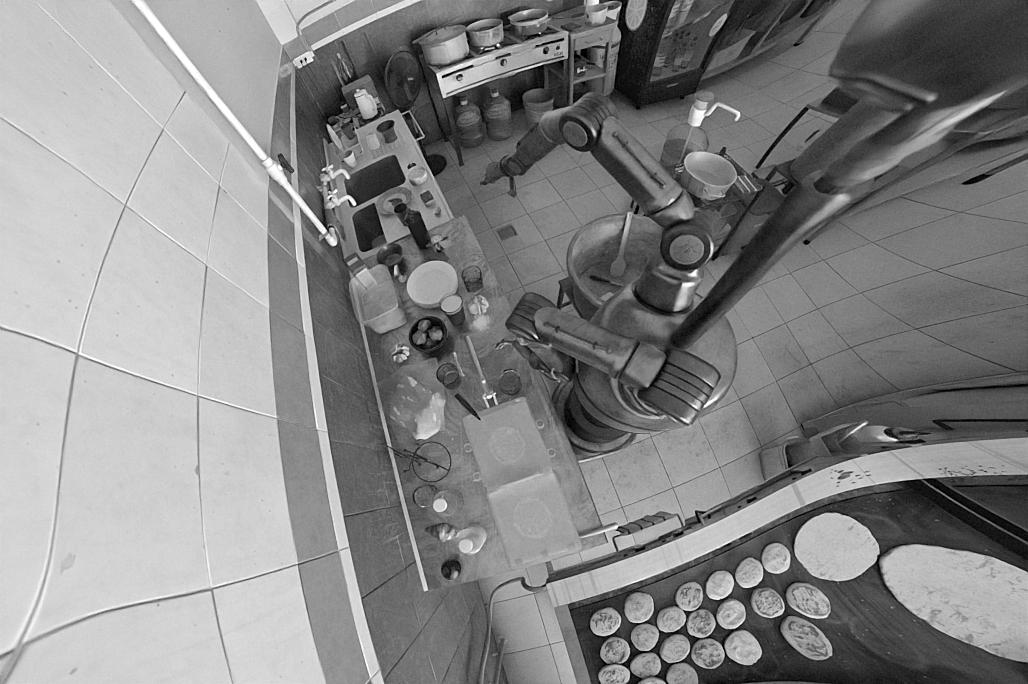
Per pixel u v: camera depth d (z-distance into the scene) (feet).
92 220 1.147
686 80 7.094
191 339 1.675
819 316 5.114
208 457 1.531
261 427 2.021
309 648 1.586
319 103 7.697
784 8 6.463
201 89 2.344
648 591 2.791
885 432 2.346
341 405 3.272
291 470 2.149
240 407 1.899
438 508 3.037
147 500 1.119
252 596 1.420
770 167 5.206
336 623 1.905
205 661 1.002
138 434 1.188
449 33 6.005
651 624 2.664
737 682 2.220
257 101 3.665
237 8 3.813
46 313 0.885
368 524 2.877
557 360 2.710
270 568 1.619
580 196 7.804
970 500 2.158
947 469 2.211
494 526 3.465
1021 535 2.104
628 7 6.242
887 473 2.277
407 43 6.999
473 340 4.232
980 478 2.248
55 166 1.015
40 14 1.202
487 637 4.494
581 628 2.874
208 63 2.551
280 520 1.858
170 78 1.886
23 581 0.643
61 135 1.070
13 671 0.608
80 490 0.853
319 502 2.312
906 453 2.286
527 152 2.392
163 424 1.334
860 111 3.686
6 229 0.829
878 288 4.909
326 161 6.331
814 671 2.122
